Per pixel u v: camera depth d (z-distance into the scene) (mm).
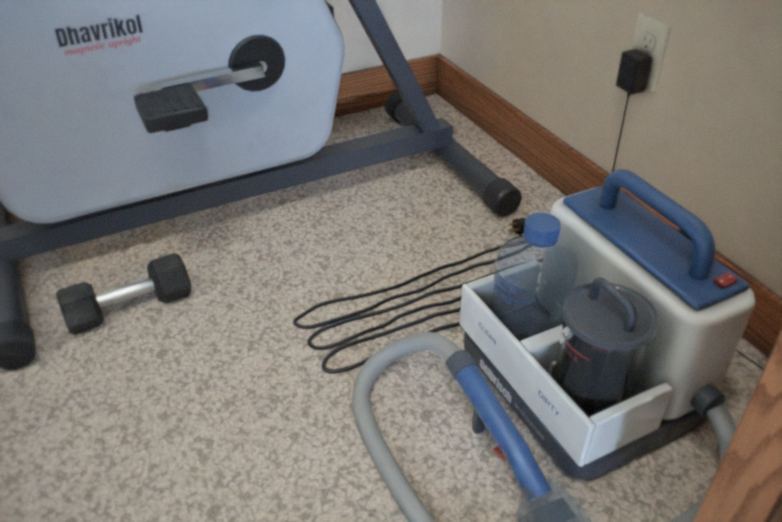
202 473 950
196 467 957
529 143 1527
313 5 1176
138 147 1174
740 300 867
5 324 1078
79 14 1021
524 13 1437
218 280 1261
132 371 1093
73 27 1027
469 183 1459
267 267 1289
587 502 914
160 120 1021
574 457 903
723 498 662
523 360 952
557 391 896
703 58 1075
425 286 1237
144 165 1197
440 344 1013
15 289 1166
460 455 972
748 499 633
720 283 867
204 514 902
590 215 988
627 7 1184
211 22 1115
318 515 901
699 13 1058
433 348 1025
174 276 1184
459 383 974
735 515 654
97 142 1138
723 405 916
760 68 992
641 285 901
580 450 885
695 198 1169
